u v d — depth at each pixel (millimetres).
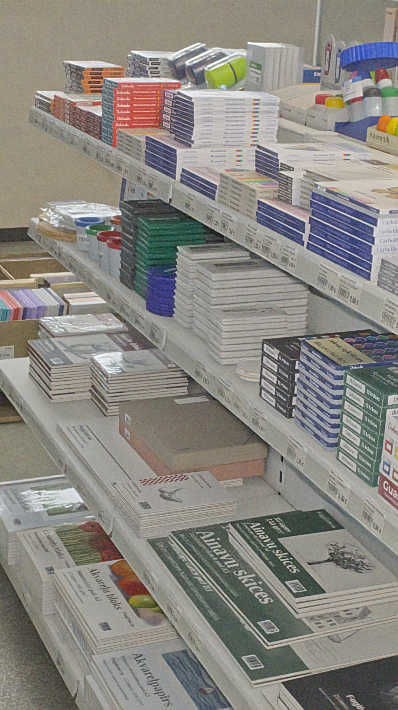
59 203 3191
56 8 6400
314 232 1824
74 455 2770
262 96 2347
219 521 2474
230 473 2637
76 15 6455
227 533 2387
